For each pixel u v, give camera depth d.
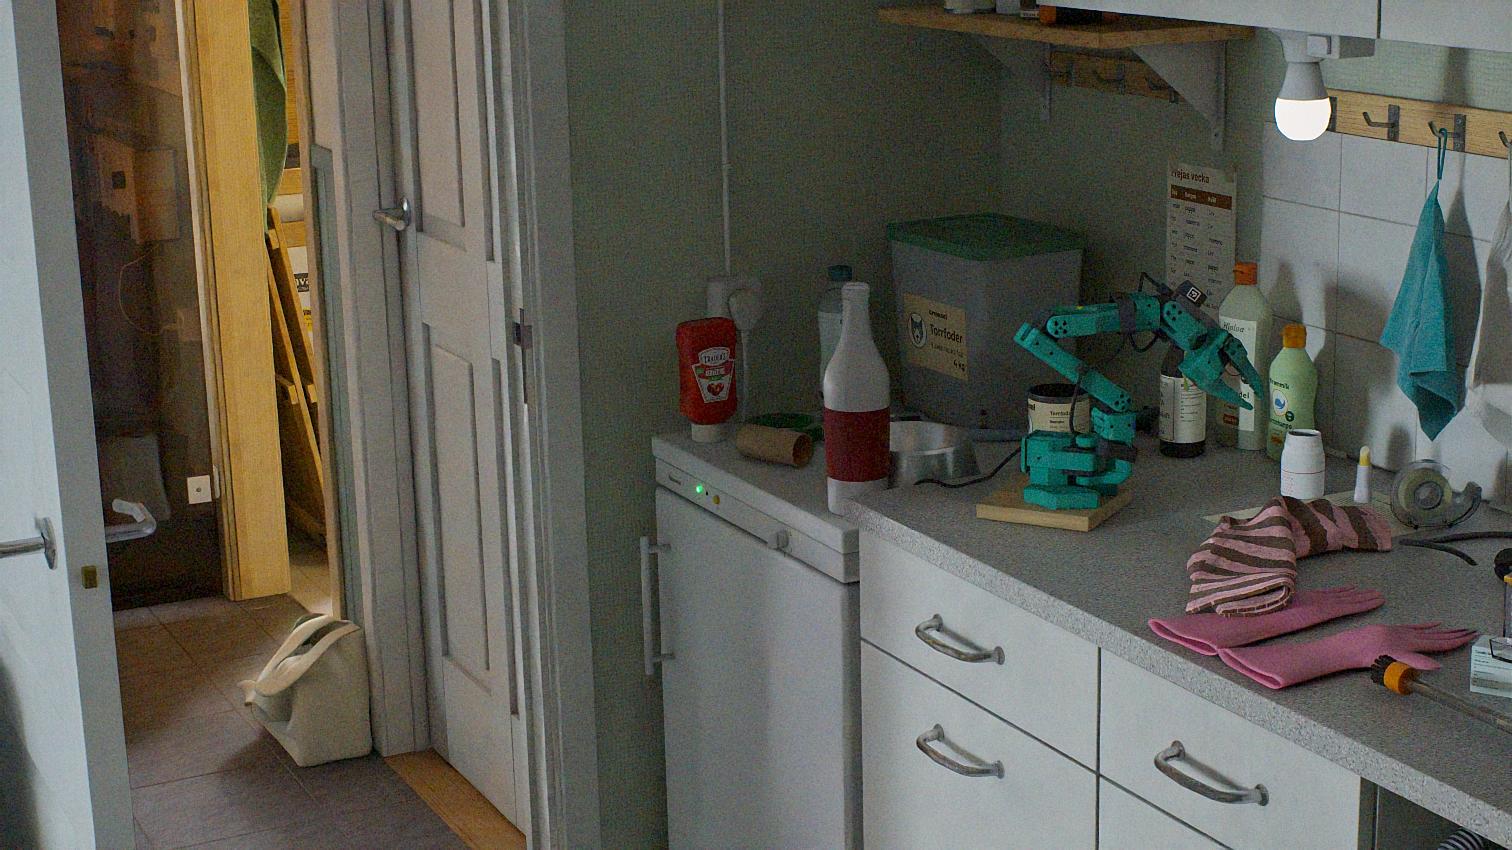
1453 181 2.731
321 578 5.582
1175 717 2.336
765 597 3.104
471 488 4.121
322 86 4.307
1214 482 2.871
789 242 3.461
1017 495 2.775
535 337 3.308
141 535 2.361
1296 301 3.010
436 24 3.967
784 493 3.058
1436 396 2.783
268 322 5.334
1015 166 3.560
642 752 3.528
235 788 4.366
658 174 3.345
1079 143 3.404
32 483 2.417
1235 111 3.081
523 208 3.262
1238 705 2.209
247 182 5.238
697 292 3.411
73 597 2.287
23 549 2.309
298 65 4.378
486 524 4.062
